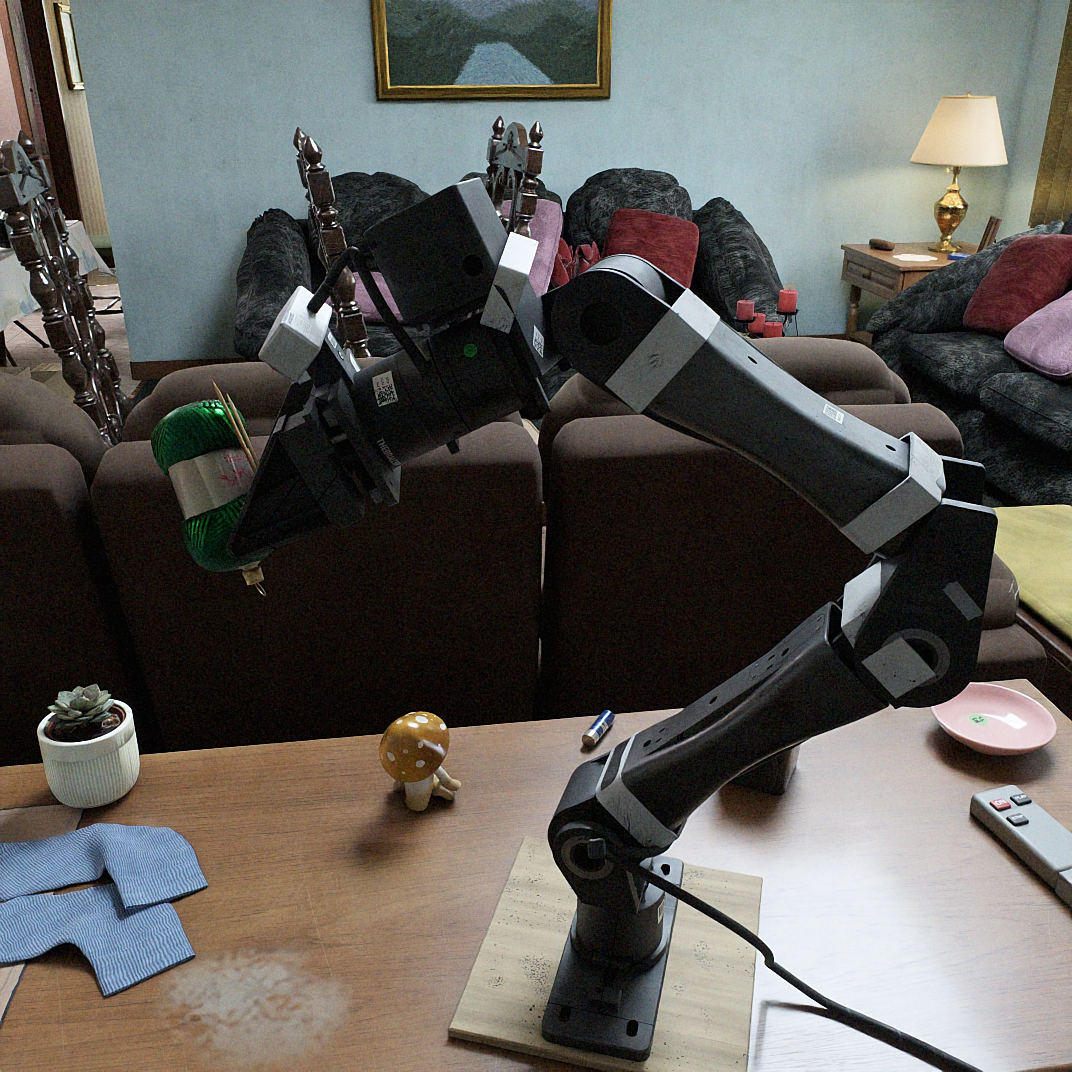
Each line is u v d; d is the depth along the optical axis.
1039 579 1.823
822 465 0.545
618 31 4.631
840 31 4.764
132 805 0.935
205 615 1.290
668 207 4.581
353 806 0.932
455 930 0.796
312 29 4.457
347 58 4.523
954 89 4.945
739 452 0.560
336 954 0.775
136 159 4.571
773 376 0.564
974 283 3.989
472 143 4.740
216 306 4.879
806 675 0.601
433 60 4.563
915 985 0.746
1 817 0.919
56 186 7.841
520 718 1.505
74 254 2.391
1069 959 0.767
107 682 1.350
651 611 1.391
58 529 1.193
